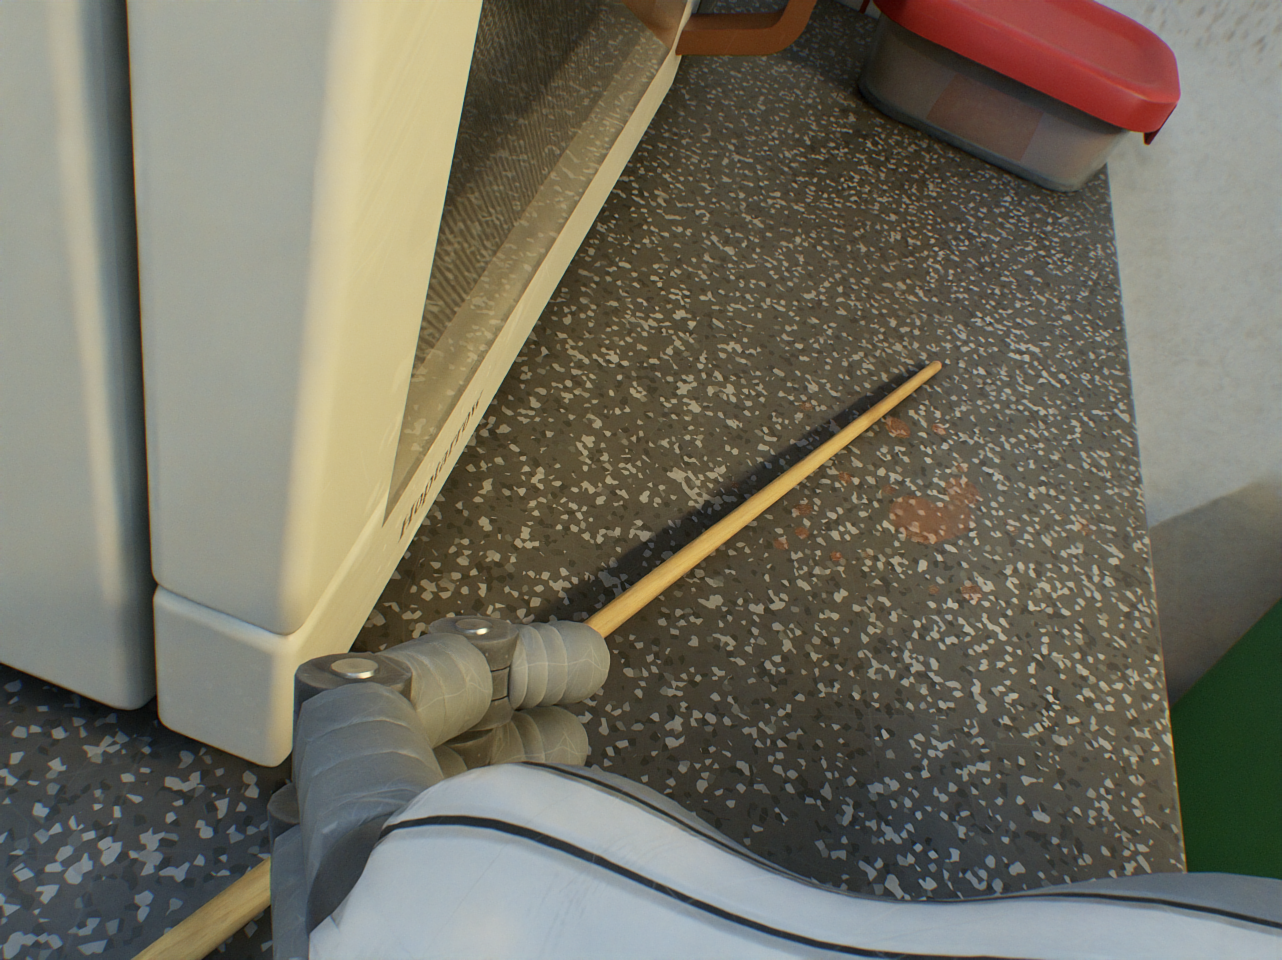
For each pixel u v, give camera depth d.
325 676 0.120
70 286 0.141
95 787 0.220
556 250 0.307
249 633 0.186
